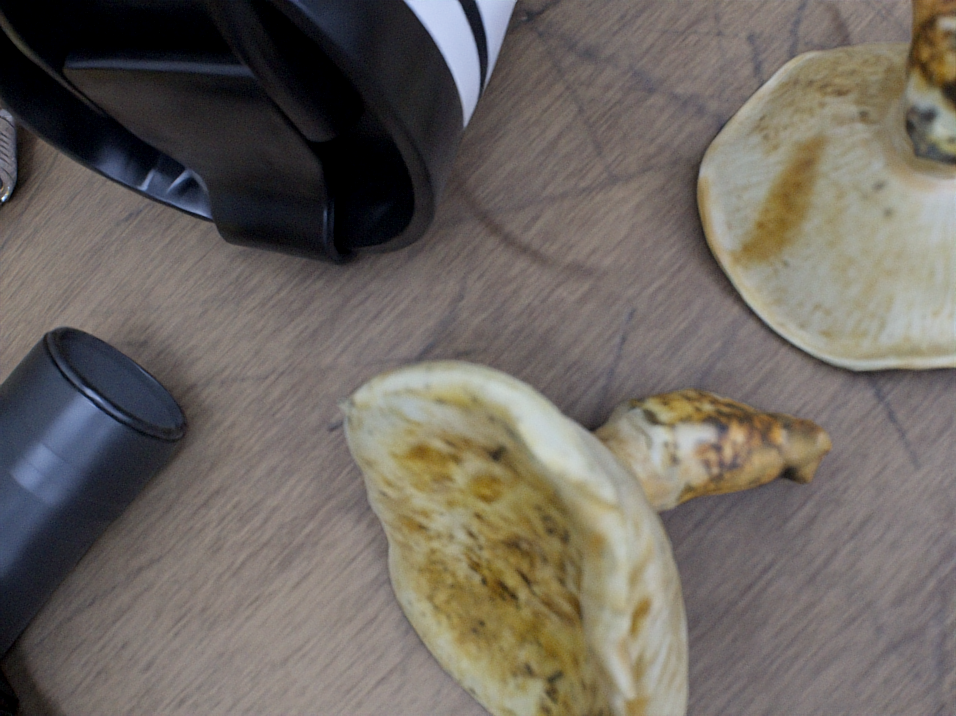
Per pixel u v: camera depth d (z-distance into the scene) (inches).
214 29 3.89
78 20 4.11
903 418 4.43
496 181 5.56
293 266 5.81
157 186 5.51
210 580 5.26
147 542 5.47
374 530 5.06
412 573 4.47
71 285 6.33
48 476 4.58
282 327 5.68
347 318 5.56
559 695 4.10
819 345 4.56
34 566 4.78
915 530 4.25
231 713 4.96
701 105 5.31
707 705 4.28
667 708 3.09
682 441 4.00
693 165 5.20
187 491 5.50
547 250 5.31
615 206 5.27
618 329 5.02
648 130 5.36
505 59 5.84
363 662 4.84
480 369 3.04
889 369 4.53
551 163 5.49
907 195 3.88
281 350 5.63
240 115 4.11
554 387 5.02
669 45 5.51
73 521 4.81
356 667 4.84
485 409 3.03
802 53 5.23
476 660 4.36
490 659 4.32
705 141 5.23
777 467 4.09
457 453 3.54
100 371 5.56
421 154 3.73
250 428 5.51
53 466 4.59
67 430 4.58
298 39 3.60
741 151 4.68
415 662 4.76
